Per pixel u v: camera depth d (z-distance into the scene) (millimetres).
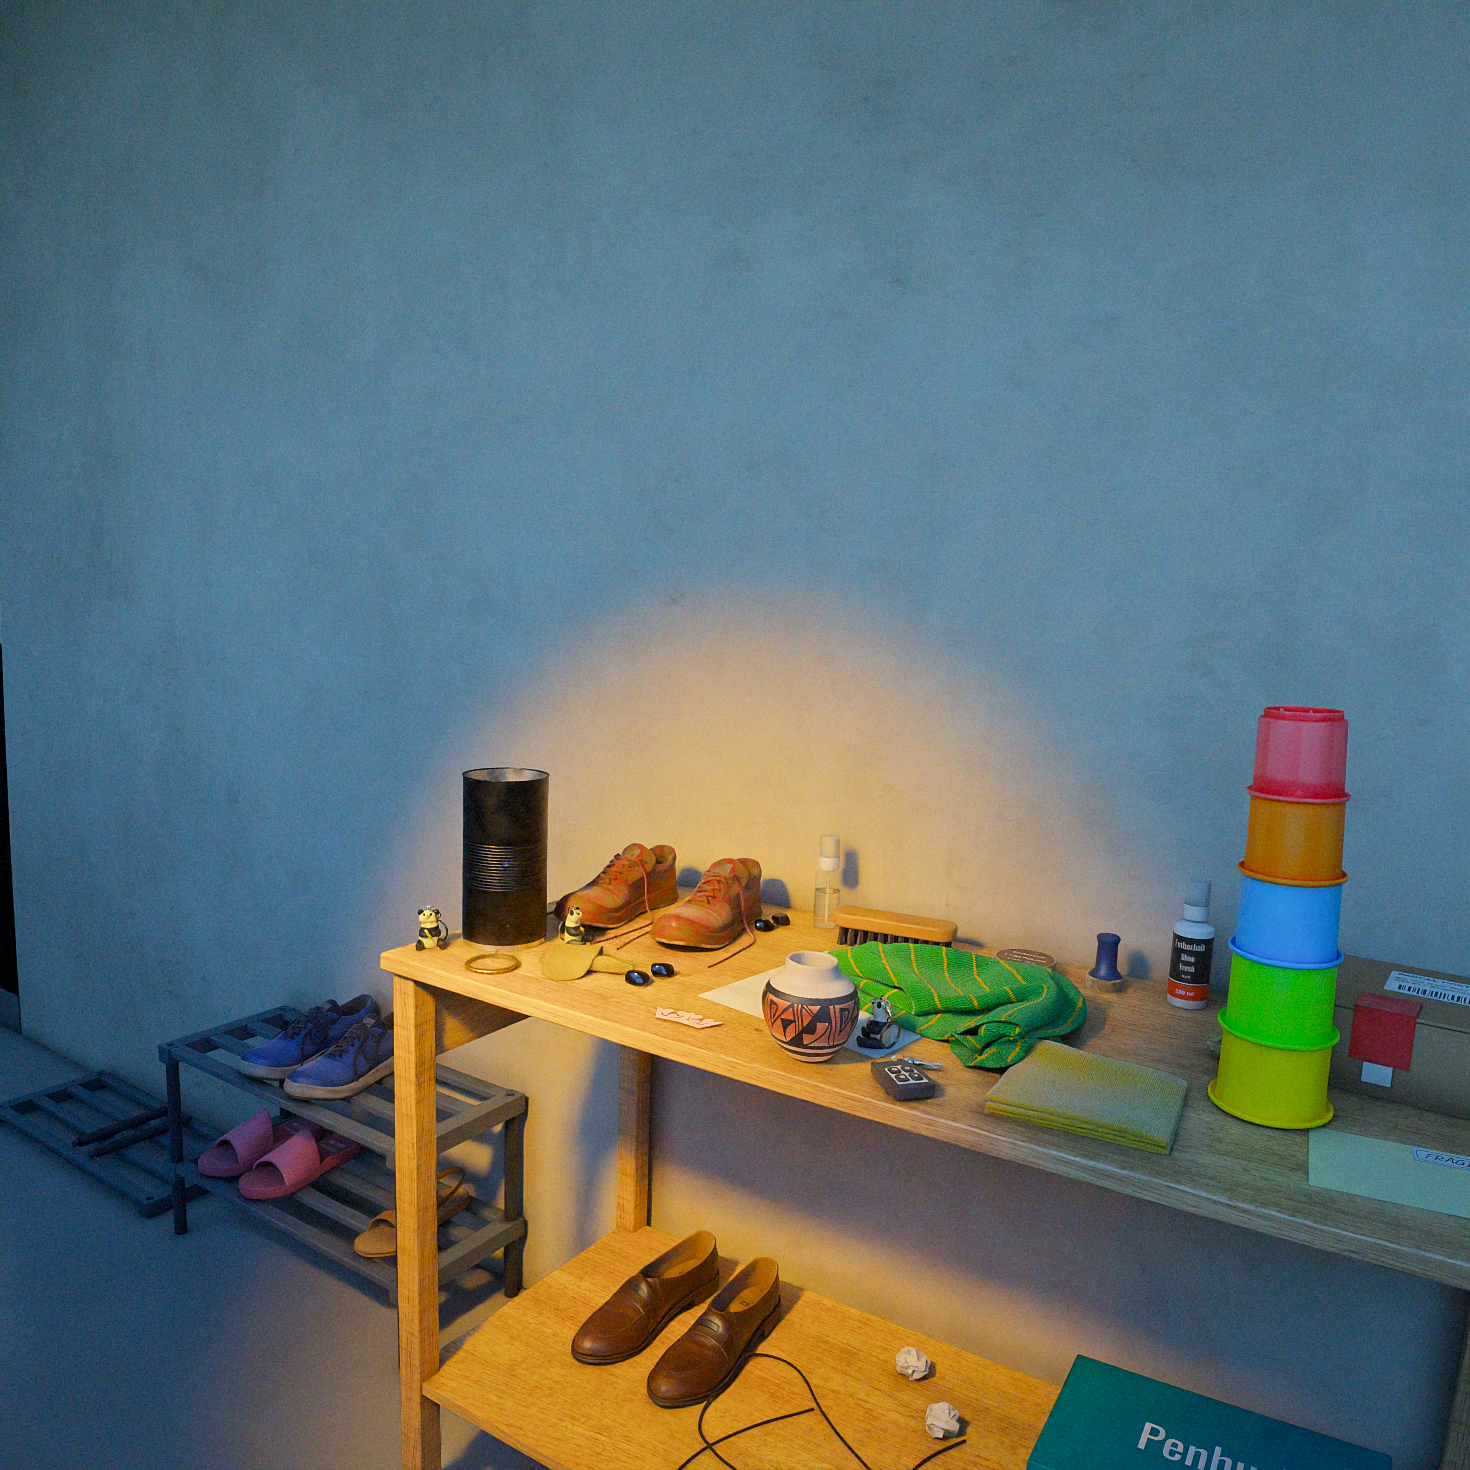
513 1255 1867
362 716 1998
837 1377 1390
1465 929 1125
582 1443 1260
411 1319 1336
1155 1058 1067
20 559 2623
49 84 2408
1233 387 1199
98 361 2373
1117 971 1259
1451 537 1103
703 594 1588
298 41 1950
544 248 1688
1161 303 1231
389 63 1833
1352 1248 765
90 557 2449
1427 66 1072
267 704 2144
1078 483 1298
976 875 1407
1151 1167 854
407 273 1848
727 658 1576
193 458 2210
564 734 1748
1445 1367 1162
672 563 1612
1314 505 1168
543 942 1349
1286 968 911
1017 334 1320
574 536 1704
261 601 2128
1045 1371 1411
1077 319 1281
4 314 2582
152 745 2374
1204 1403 1187
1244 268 1182
